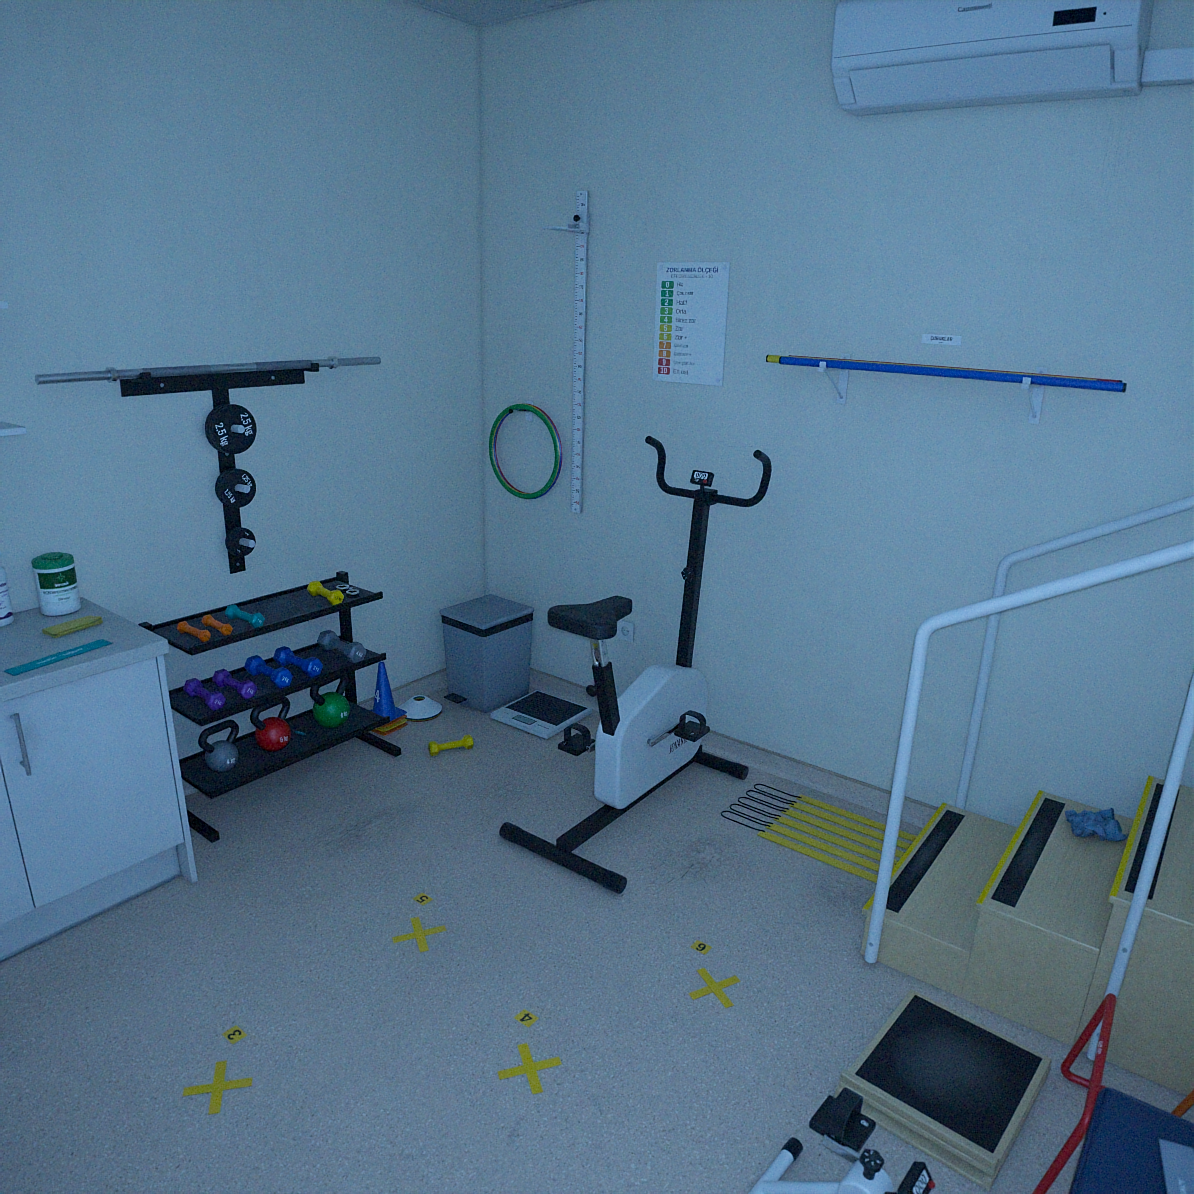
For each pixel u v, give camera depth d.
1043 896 2.176
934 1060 1.984
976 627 2.759
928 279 2.601
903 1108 1.830
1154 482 2.358
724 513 3.232
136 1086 1.903
